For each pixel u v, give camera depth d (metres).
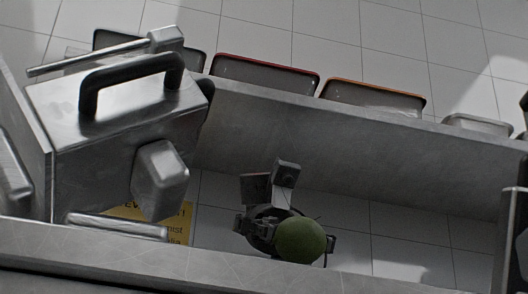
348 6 2.029
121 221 0.776
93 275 0.615
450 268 1.594
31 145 0.795
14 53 1.620
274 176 1.034
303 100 1.386
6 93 0.817
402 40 2.005
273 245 1.026
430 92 1.911
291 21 1.929
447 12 2.135
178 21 1.816
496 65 2.051
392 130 1.429
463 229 1.668
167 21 1.806
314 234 0.893
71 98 0.805
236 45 1.821
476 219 1.691
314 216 1.578
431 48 2.018
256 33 1.866
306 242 0.886
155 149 0.841
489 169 1.524
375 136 1.447
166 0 1.849
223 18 1.866
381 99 1.564
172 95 0.846
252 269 0.647
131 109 0.818
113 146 0.816
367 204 1.636
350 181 1.583
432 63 1.982
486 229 1.687
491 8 2.205
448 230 1.655
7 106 0.835
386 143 1.465
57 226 0.621
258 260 0.654
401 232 1.616
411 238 1.613
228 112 1.404
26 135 0.800
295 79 1.522
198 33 1.810
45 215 0.859
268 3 1.946
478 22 2.146
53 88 0.806
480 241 1.661
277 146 1.488
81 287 0.616
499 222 1.208
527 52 2.125
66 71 1.325
